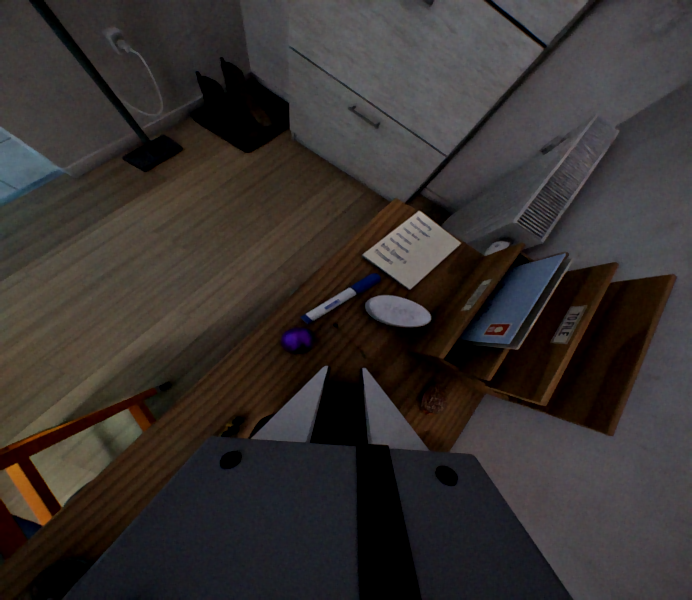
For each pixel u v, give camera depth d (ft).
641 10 1.837
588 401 0.716
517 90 2.591
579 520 0.613
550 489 0.701
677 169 1.314
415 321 0.990
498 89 2.164
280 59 3.559
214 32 3.181
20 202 3.051
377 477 0.211
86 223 3.181
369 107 2.892
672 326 0.781
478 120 2.459
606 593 0.507
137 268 3.228
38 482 2.193
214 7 2.981
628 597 0.486
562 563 0.581
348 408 0.643
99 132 3.070
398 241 1.115
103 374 2.941
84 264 3.095
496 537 0.167
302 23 2.446
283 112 4.150
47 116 2.613
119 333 3.053
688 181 1.191
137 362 3.043
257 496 0.191
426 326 1.086
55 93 2.528
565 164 1.825
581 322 0.793
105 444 2.829
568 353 0.749
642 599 0.473
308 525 0.170
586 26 2.020
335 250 3.946
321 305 0.960
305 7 2.314
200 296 3.349
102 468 2.785
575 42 2.121
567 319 0.843
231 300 3.435
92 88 2.711
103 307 3.062
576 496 0.650
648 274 0.978
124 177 3.389
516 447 0.856
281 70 3.707
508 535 0.169
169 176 3.535
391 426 0.381
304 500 0.189
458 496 0.198
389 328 1.060
